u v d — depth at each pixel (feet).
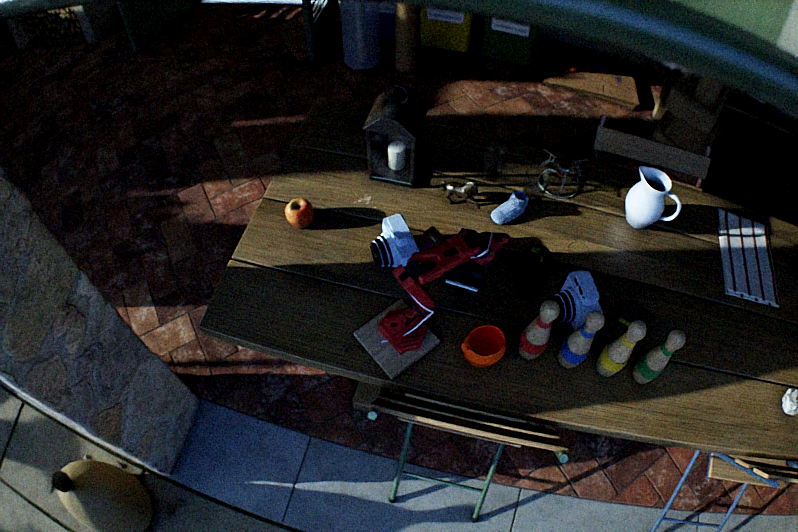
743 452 3.322
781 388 3.550
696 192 4.770
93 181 8.417
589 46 10.136
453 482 5.685
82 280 3.634
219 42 10.654
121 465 5.724
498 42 9.601
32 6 0.785
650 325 3.968
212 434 6.009
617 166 4.940
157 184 8.277
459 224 4.545
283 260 4.373
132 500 4.941
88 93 10.017
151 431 5.105
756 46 0.534
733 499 5.210
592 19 0.597
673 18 0.559
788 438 3.288
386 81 9.547
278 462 5.835
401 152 4.646
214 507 5.503
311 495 5.621
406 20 8.623
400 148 4.652
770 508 5.029
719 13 0.544
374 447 5.940
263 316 4.090
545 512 5.426
